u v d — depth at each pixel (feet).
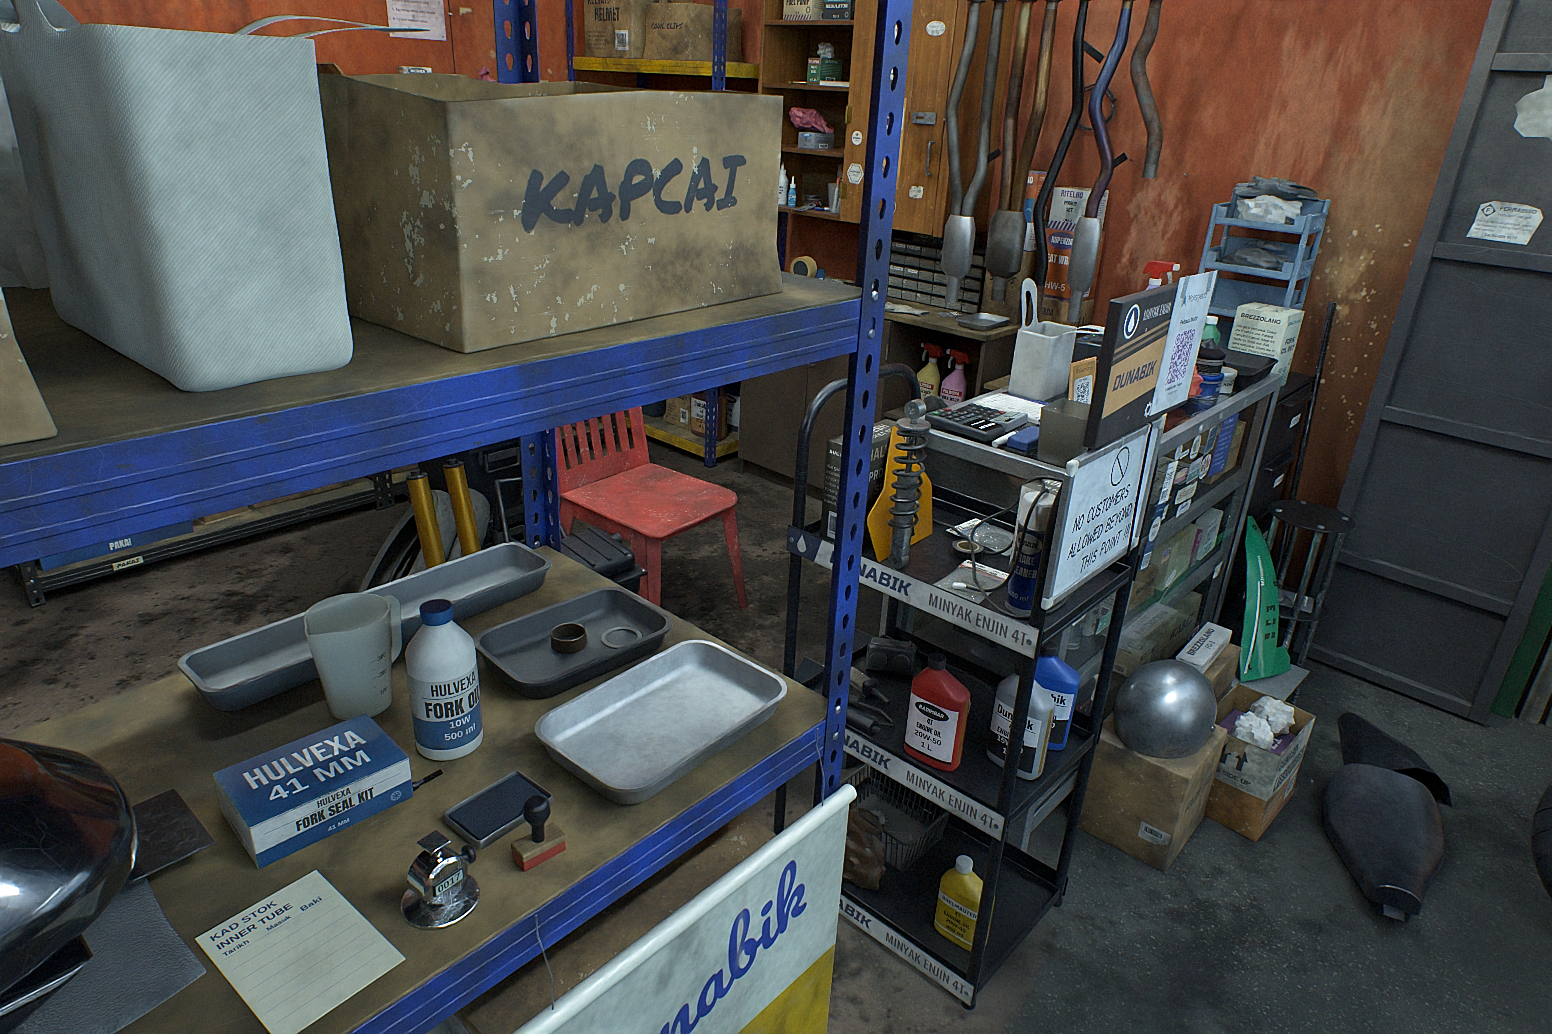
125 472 1.684
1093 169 11.365
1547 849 6.995
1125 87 10.879
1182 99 10.516
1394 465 9.650
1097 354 8.451
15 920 2.303
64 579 10.517
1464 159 8.640
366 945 2.685
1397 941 7.085
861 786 8.175
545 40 14.448
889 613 7.566
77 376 1.951
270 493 1.884
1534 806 8.563
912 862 7.406
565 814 3.204
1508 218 8.530
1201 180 10.605
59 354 2.084
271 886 2.865
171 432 1.720
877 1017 6.295
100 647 9.755
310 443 1.907
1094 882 7.475
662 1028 3.419
